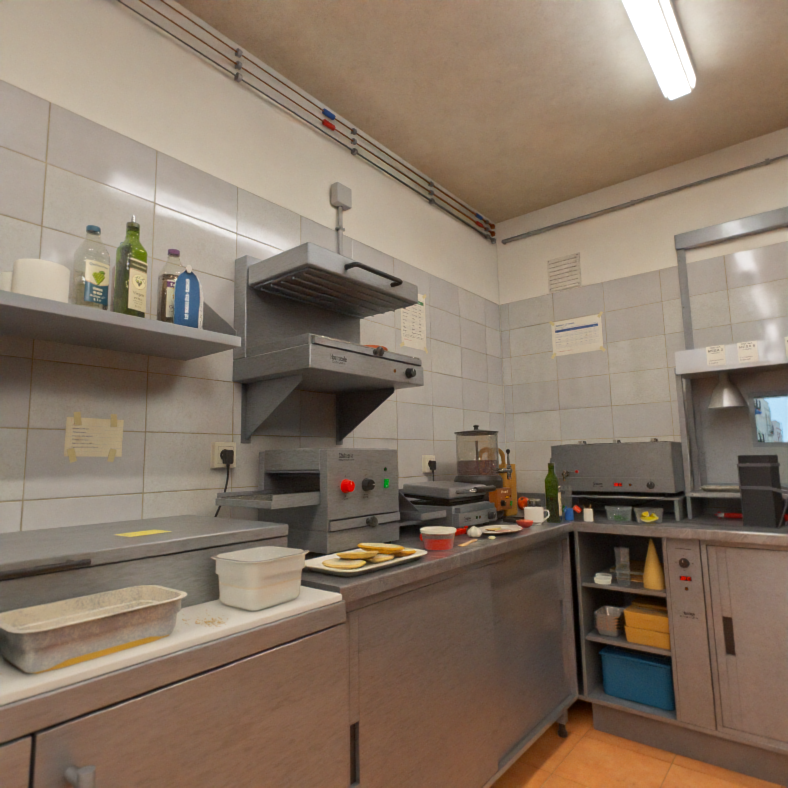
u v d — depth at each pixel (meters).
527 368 3.283
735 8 1.852
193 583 1.105
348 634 1.267
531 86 2.222
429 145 2.626
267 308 1.864
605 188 3.071
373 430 2.358
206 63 1.855
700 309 2.704
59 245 1.428
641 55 2.062
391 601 1.398
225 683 0.924
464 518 2.115
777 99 2.334
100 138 1.542
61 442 1.387
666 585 2.140
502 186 3.036
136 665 0.814
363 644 1.302
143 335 1.338
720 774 1.967
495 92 2.254
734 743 1.989
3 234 1.330
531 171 2.883
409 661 1.432
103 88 1.563
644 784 1.917
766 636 1.924
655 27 1.813
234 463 1.762
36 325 1.224
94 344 1.427
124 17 1.635
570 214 3.192
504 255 3.456
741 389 2.536
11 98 1.373
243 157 1.941
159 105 1.699
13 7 1.398
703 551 2.070
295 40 1.955
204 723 0.887
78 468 1.412
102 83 1.562
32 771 0.703
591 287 3.072
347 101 2.293
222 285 1.817
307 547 1.605
